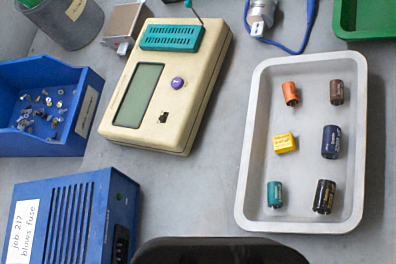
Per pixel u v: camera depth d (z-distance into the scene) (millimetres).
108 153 545
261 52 514
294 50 497
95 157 551
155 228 477
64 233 458
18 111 641
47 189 482
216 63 511
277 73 481
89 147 561
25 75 614
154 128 488
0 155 618
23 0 556
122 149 538
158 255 116
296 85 476
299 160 441
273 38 515
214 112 507
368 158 416
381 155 412
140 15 584
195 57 505
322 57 453
